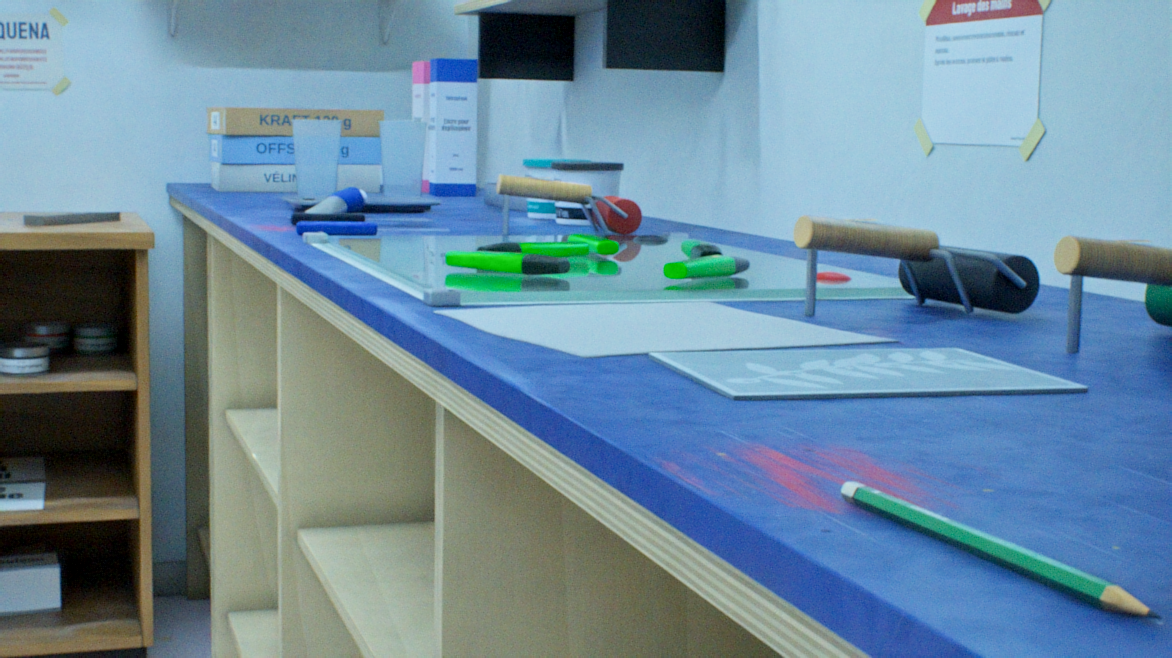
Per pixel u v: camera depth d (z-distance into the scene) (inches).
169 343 133.09
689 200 90.84
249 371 109.27
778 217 79.79
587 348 38.53
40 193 128.44
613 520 27.97
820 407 31.36
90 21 127.93
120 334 130.63
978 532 20.64
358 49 134.77
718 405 31.34
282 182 118.27
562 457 30.70
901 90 68.02
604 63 83.80
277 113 117.34
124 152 130.03
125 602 120.48
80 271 129.03
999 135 60.98
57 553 131.31
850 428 29.21
